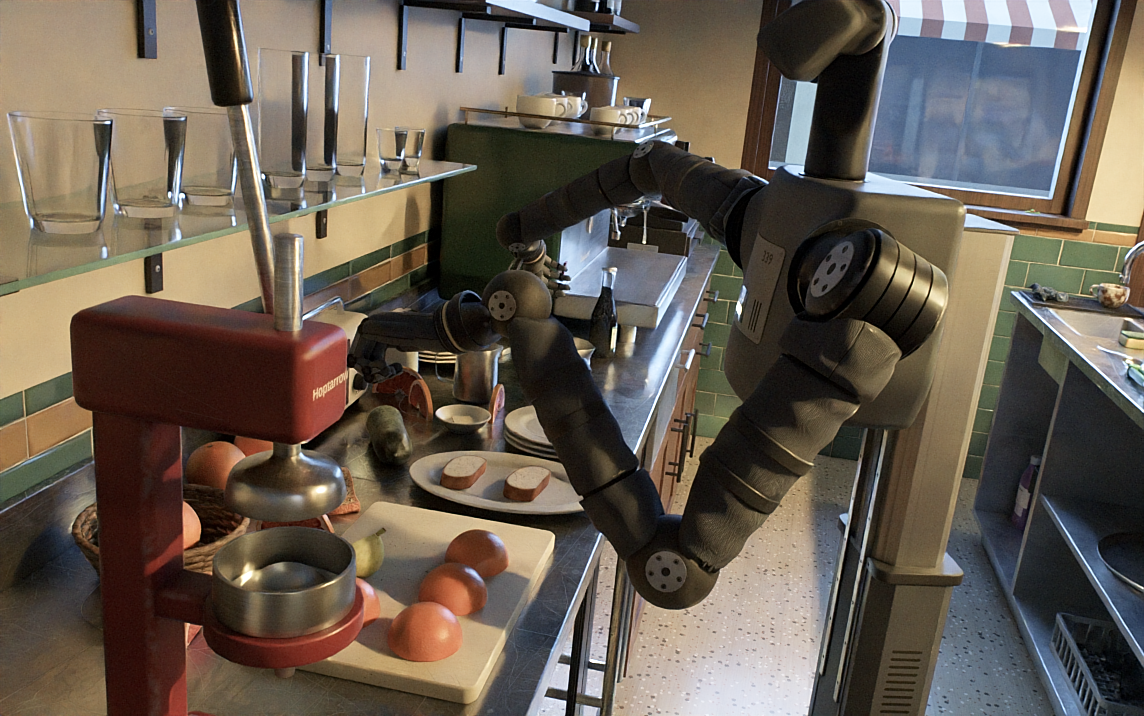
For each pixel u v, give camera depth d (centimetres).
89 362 62.4
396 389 169.8
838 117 109.2
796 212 107.8
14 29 94.1
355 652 93.8
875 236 90.8
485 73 242.6
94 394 63.0
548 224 174.0
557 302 214.8
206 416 61.7
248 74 64.9
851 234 93.6
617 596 149.7
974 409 116.9
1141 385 218.5
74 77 102.9
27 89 96.8
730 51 377.6
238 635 63.8
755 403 93.8
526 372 99.3
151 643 69.0
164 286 123.9
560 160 205.8
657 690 244.0
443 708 89.8
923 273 89.8
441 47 209.5
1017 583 282.2
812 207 105.0
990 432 334.0
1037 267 375.8
